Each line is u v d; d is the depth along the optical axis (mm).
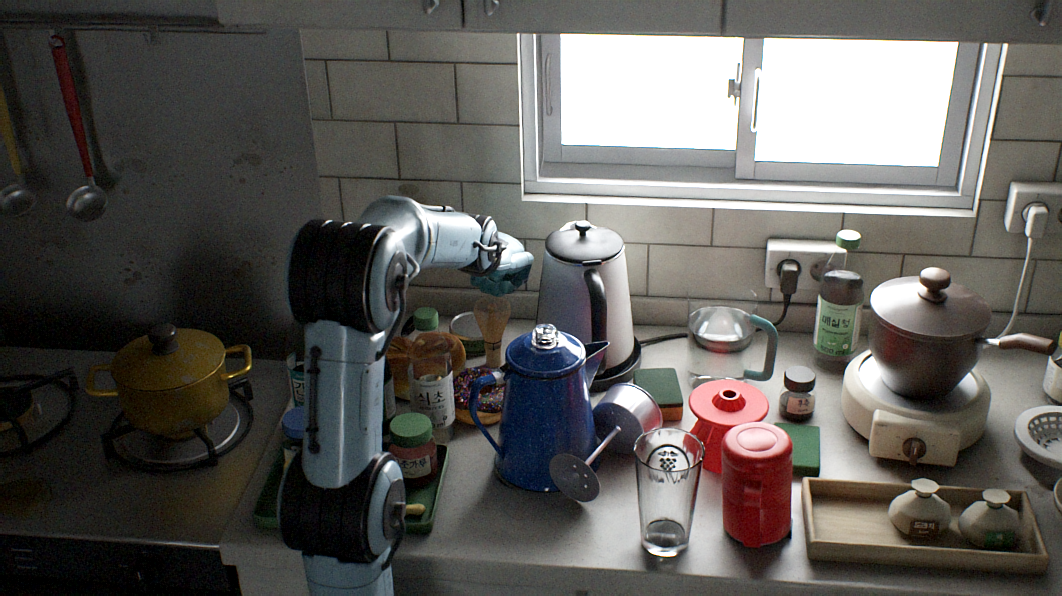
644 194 1941
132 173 2001
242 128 1934
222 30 1802
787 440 1517
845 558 1531
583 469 1609
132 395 1746
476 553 1561
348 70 1862
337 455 1238
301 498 1248
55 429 1858
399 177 1947
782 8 1414
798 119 1886
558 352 1602
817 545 1525
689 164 1980
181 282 2102
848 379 1756
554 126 1975
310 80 1879
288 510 1248
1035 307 1930
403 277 1225
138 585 1665
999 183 1830
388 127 1904
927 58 1812
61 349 2064
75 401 1924
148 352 1782
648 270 1980
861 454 1719
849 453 1721
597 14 1444
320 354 1216
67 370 1934
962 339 1619
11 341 2215
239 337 2148
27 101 1956
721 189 1921
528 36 1829
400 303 1236
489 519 1617
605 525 1602
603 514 1621
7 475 1775
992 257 1894
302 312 1212
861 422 1722
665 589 1533
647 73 1919
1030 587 1491
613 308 1821
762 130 1902
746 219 1911
